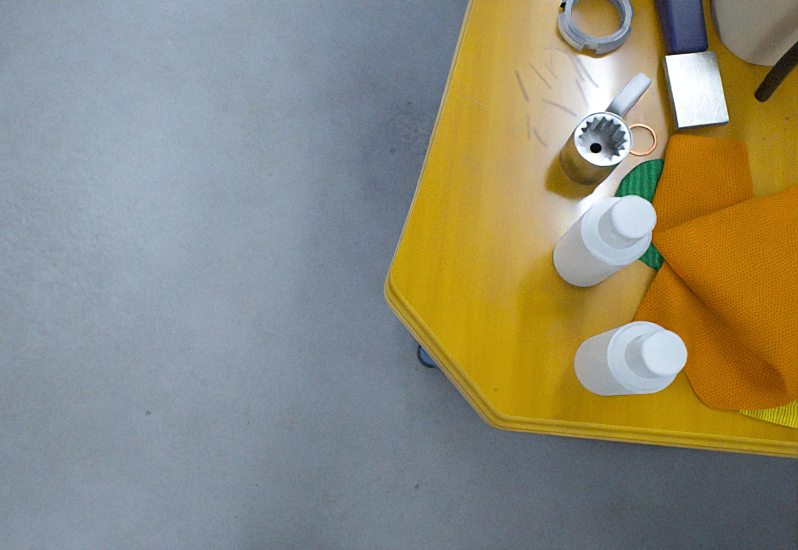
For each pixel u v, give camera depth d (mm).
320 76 1536
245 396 1414
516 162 558
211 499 1378
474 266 543
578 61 573
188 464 1390
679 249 520
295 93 1529
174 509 1375
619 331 446
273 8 1564
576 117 565
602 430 525
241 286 1453
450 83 572
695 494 1380
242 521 1371
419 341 549
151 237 1472
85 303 1447
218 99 1526
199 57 1543
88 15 1561
